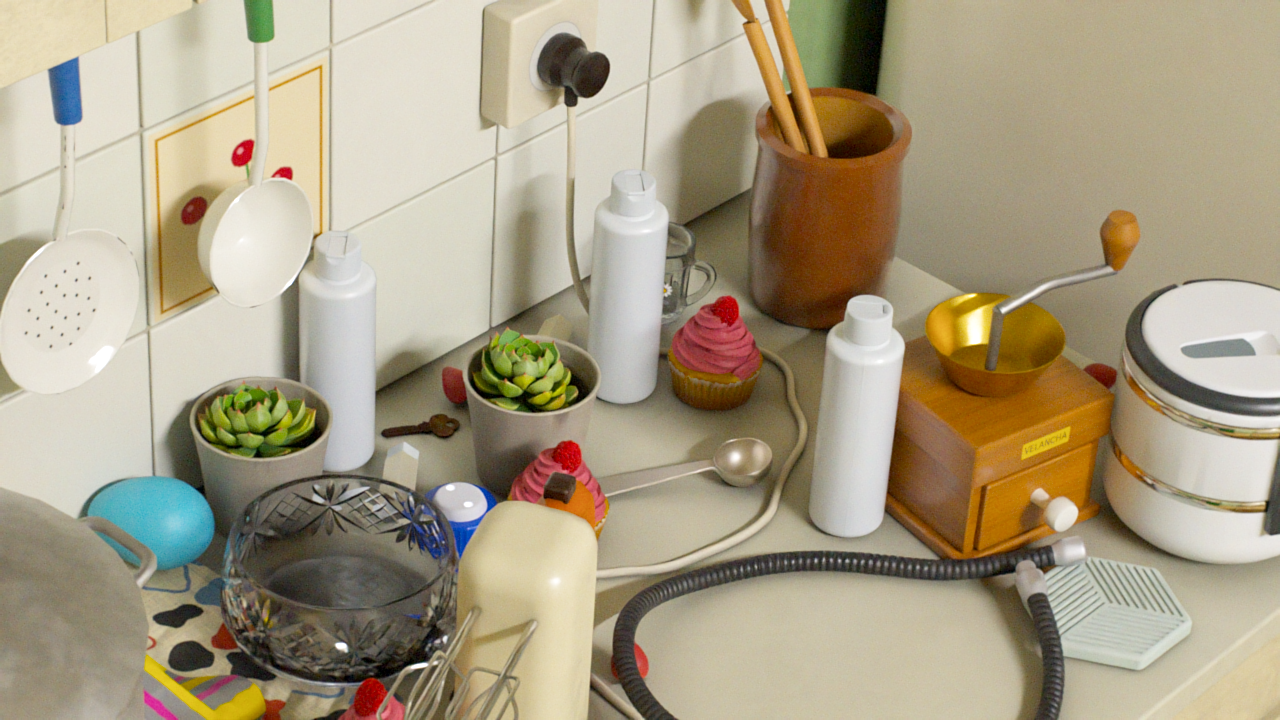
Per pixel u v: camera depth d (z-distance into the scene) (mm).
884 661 2029
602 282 2184
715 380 2218
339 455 2144
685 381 2227
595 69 2145
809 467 2191
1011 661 2036
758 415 2237
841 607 2071
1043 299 2415
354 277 2084
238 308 2081
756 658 2025
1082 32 2287
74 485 2036
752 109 2426
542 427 2097
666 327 2319
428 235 2197
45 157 1893
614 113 2297
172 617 2026
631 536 2119
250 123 2013
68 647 1502
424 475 2161
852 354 2047
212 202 2018
